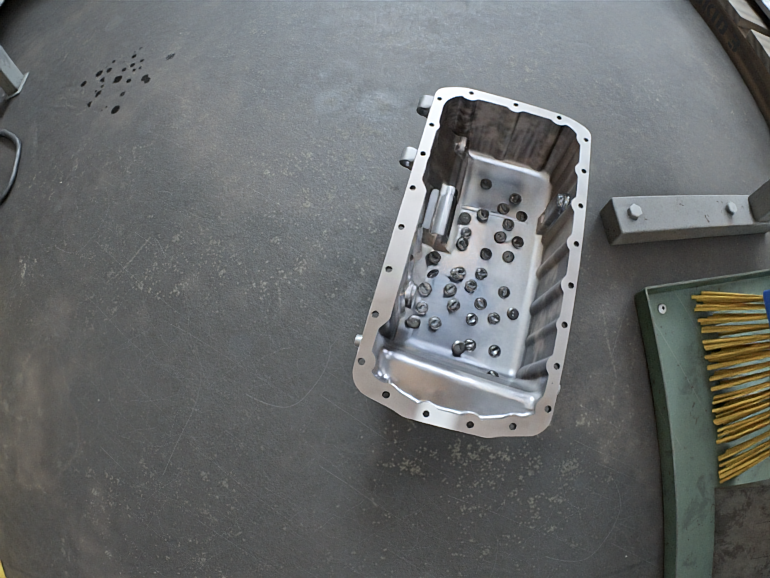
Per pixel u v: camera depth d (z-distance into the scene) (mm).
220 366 609
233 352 614
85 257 658
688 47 800
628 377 598
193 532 542
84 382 600
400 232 521
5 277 651
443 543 541
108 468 564
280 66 757
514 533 542
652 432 574
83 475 558
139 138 721
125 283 644
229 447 577
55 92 779
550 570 524
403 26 784
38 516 531
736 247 654
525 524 545
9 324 626
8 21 948
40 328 624
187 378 604
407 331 612
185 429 583
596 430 578
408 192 535
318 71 751
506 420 462
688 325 609
